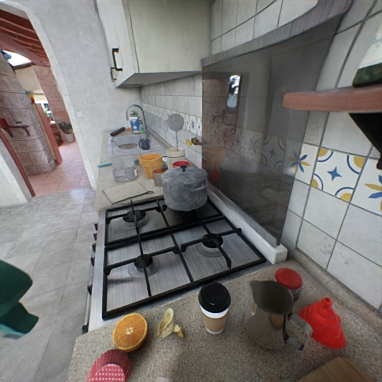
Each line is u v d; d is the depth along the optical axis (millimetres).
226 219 833
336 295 507
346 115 412
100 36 2564
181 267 636
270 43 494
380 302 440
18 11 2402
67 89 2664
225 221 839
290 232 625
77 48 2542
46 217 2676
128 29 742
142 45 772
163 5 749
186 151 1445
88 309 682
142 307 528
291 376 387
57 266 1892
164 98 1725
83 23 2484
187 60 843
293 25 436
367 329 456
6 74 3601
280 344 405
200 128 1119
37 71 6377
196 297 528
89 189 3391
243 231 750
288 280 486
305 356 410
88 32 2520
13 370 1268
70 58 2557
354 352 423
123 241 764
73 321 1426
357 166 410
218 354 415
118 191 1099
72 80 2644
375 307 450
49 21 2415
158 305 530
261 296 467
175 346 432
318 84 452
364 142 393
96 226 956
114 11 983
